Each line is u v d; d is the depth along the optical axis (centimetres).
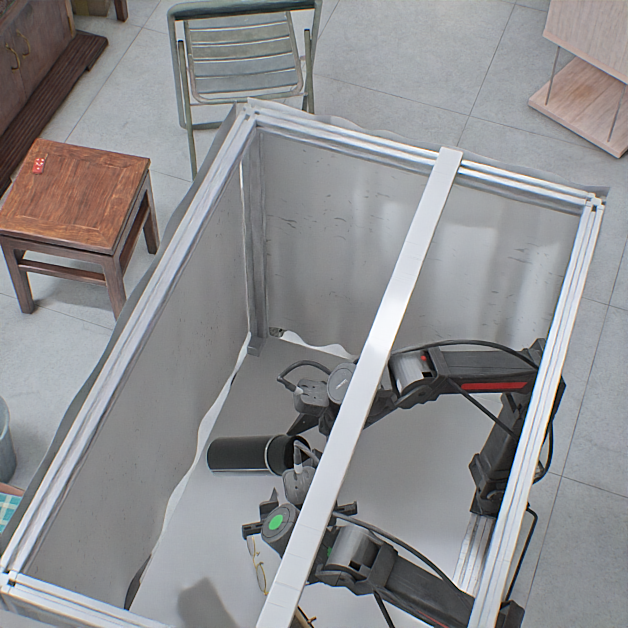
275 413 234.4
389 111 395.6
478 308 216.6
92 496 179.2
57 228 313.6
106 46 412.0
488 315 217.9
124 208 317.9
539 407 161.3
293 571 144.5
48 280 352.5
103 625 141.9
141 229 336.3
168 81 402.6
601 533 307.0
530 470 154.9
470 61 410.4
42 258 357.3
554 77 400.9
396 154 187.4
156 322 170.9
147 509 205.9
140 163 327.5
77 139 386.2
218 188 182.7
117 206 318.3
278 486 225.0
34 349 338.0
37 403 327.6
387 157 188.1
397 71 406.9
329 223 213.6
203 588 212.9
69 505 168.7
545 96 395.5
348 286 225.8
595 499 312.7
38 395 329.1
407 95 400.2
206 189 182.8
